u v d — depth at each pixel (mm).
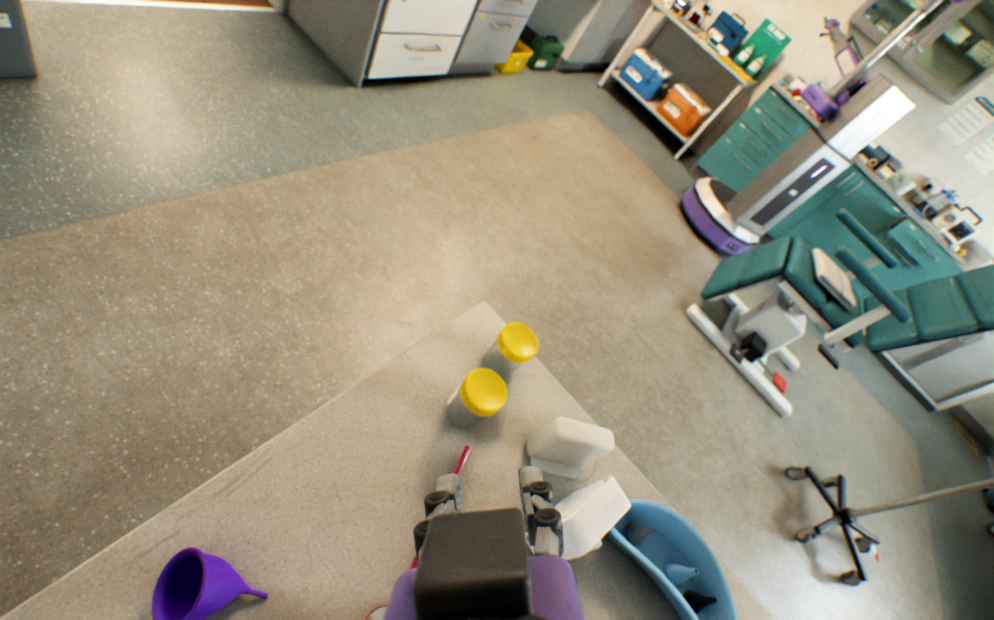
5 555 715
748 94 3546
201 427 979
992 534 2624
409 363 449
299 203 1486
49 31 1373
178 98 1483
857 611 1663
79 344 947
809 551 1727
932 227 2858
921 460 2742
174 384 1000
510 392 490
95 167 1196
